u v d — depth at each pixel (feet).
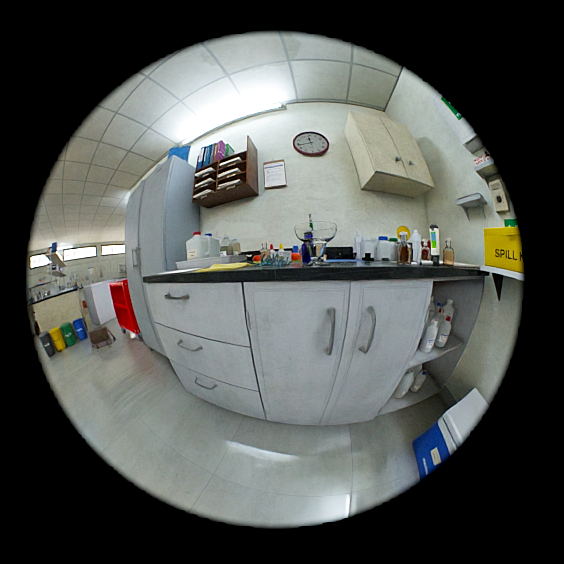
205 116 2.093
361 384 1.154
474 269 0.483
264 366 1.376
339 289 1.058
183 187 2.515
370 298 1.009
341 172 2.370
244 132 2.594
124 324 4.176
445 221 1.337
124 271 13.548
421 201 1.897
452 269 0.656
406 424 0.797
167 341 1.809
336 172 2.400
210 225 3.328
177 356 1.819
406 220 2.173
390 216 2.286
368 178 1.845
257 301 1.245
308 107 1.966
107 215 4.977
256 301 1.248
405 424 0.812
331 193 2.544
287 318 1.209
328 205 2.617
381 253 1.780
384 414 1.311
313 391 1.307
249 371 1.447
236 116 2.287
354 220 2.543
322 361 1.208
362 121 1.217
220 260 2.042
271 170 2.657
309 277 1.062
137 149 2.012
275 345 1.289
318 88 1.203
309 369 1.258
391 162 1.351
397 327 0.973
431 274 0.766
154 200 2.172
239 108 2.103
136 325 3.799
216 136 2.775
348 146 2.122
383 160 1.394
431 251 0.965
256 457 0.983
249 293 1.250
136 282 2.824
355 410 1.241
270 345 1.302
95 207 3.153
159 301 1.651
